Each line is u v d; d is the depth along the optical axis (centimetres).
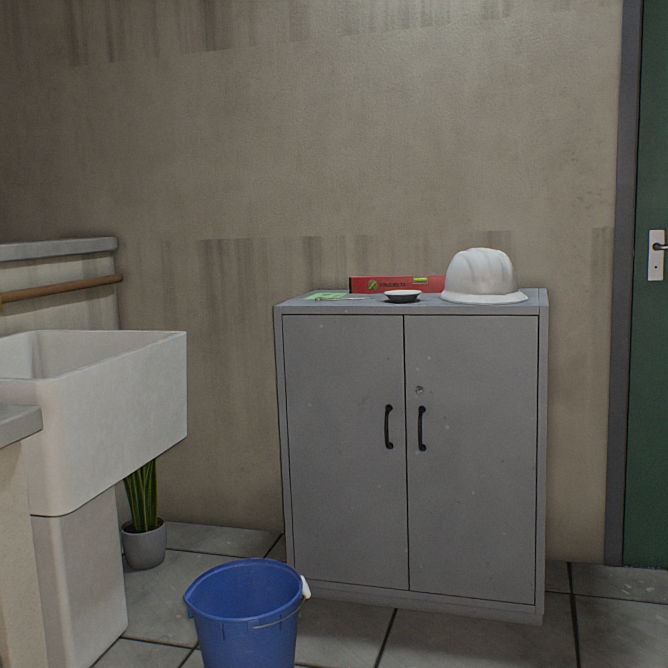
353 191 223.4
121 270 252.5
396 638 187.7
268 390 244.5
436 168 214.9
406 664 176.8
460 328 181.3
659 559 217.0
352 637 188.8
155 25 232.2
